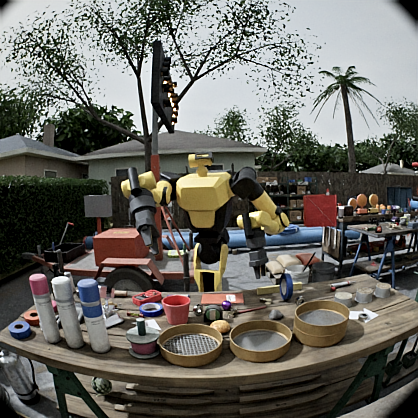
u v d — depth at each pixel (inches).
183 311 36.05
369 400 29.94
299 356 25.91
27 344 25.21
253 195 50.58
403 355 45.19
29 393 37.46
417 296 38.31
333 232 137.81
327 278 109.93
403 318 27.40
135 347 27.54
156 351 28.71
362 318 30.69
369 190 321.36
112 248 112.14
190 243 150.43
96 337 26.93
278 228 49.87
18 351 23.81
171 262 121.82
